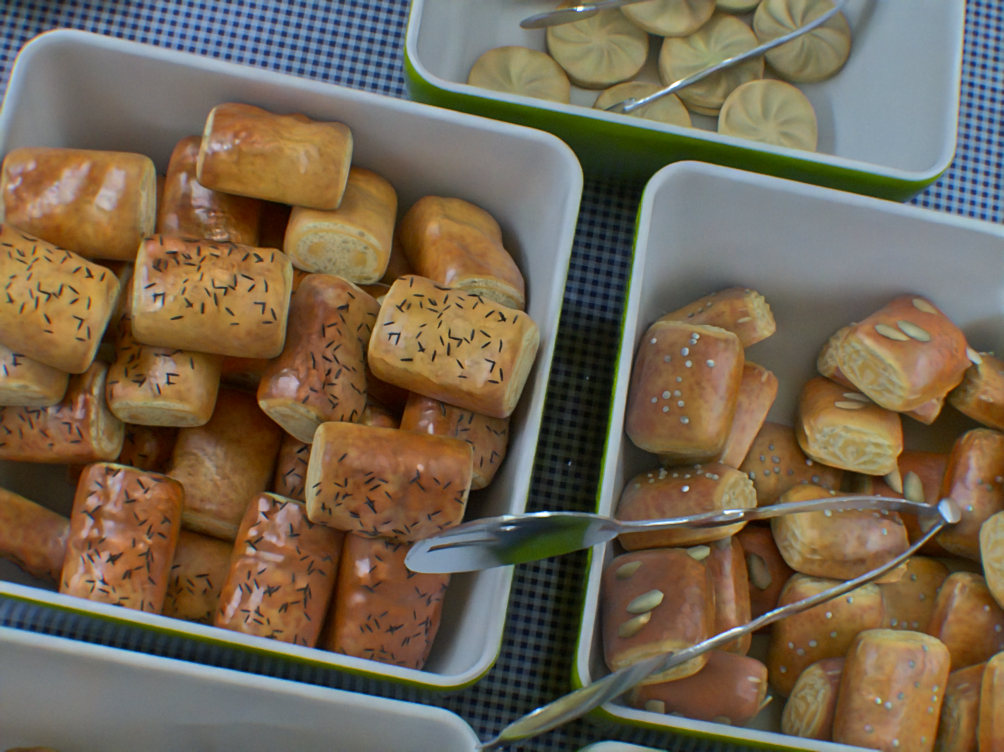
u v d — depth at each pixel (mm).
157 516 1058
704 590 1093
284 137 1087
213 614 1093
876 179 1124
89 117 1139
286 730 1045
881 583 1146
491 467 1074
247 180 1084
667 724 1021
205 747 1067
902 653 1079
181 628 1006
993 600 1126
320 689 1006
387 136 1120
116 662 1000
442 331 1044
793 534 1122
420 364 1045
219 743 1063
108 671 1013
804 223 1135
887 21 1238
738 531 1154
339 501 1036
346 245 1092
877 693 1075
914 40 1203
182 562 1086
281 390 1044
